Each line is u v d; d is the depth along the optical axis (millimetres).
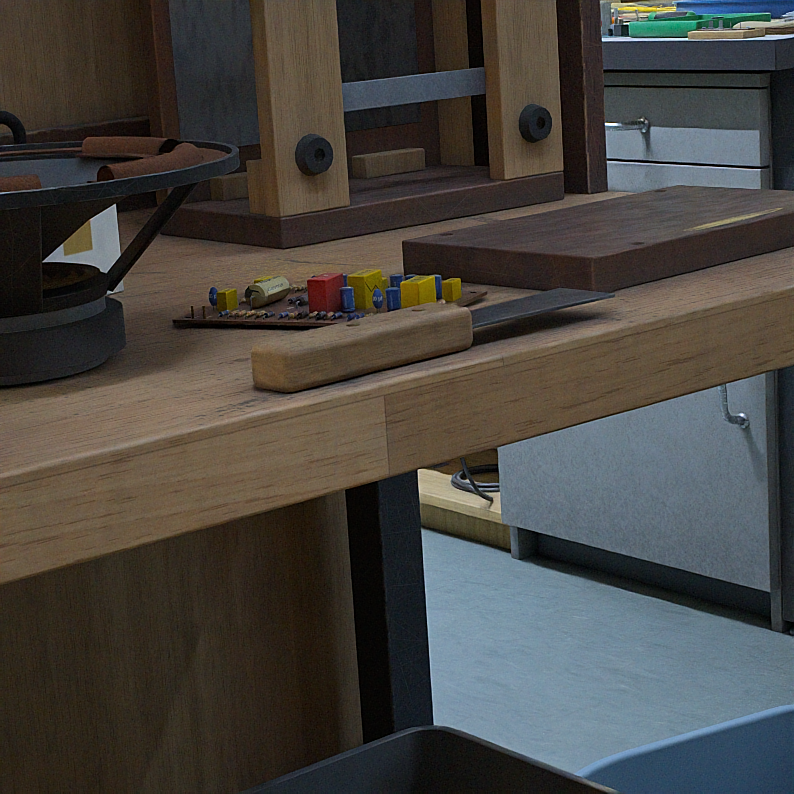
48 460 666
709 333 869
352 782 1370
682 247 943
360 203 1143
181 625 1421
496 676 2617
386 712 1485
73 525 673
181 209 1178
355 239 1130
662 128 2673
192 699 1436
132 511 688
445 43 1293
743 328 883
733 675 2566
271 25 1082
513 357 795
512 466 3040
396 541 1459
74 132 1291
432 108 1308
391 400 757
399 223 1158
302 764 1511
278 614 1477
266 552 1462
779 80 2530
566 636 2749
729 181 2600
